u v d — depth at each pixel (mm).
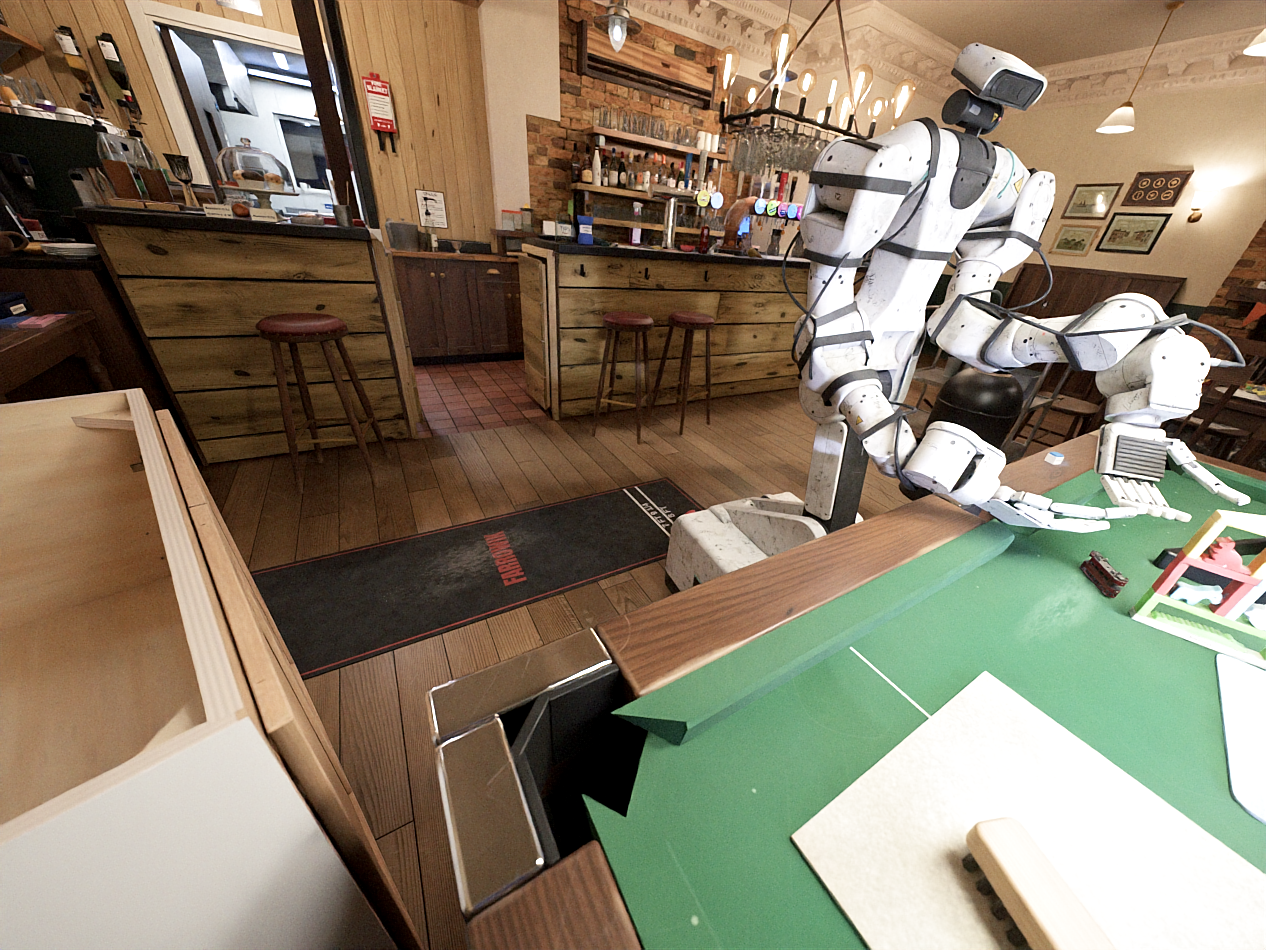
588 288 2782
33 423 726
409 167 3464
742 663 468
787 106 4908
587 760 581
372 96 3149
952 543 703
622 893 298
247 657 406
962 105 749
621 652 466
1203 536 570
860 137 3256
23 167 1899
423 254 3431
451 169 3604
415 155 3455
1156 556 796
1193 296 4240
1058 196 4897
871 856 358
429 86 3309
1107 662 567
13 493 739
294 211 6267
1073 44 4068
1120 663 567
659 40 3859
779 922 322
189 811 317
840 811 384
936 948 313
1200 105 3993
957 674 529
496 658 1381
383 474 2258
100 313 1745
